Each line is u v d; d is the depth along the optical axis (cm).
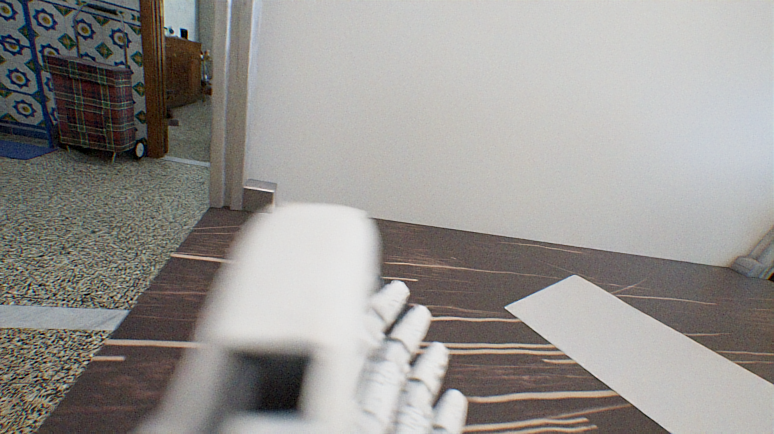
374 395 11.2
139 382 19.5
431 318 32.1
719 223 70.4
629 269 59.6
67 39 205.6
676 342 39.4
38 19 198.8
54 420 16.8
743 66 53.9
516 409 24.5
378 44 41.1
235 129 38.4
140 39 212.8
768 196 69.8
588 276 51.8
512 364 28.9
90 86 193.0
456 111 47.1
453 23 41.8
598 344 34.7
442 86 45.1
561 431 23.7
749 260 75.0
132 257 138.2
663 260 70.4
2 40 187.7
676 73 51.9
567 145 53.6
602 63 48.5
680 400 29.6
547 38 45.2
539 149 52.8
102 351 20.7
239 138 38.9
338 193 48.9
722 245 74.0
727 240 73.6
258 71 39.7
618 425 25.6
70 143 203.7
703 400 30.4
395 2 39.5
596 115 52.2
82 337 99.6
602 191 59.6
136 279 127.1
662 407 28.2
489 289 40.2
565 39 45.8
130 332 22.5
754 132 60.9
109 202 173.3
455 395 15.4
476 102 47.1
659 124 55.6
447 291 37.4
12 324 98.0
